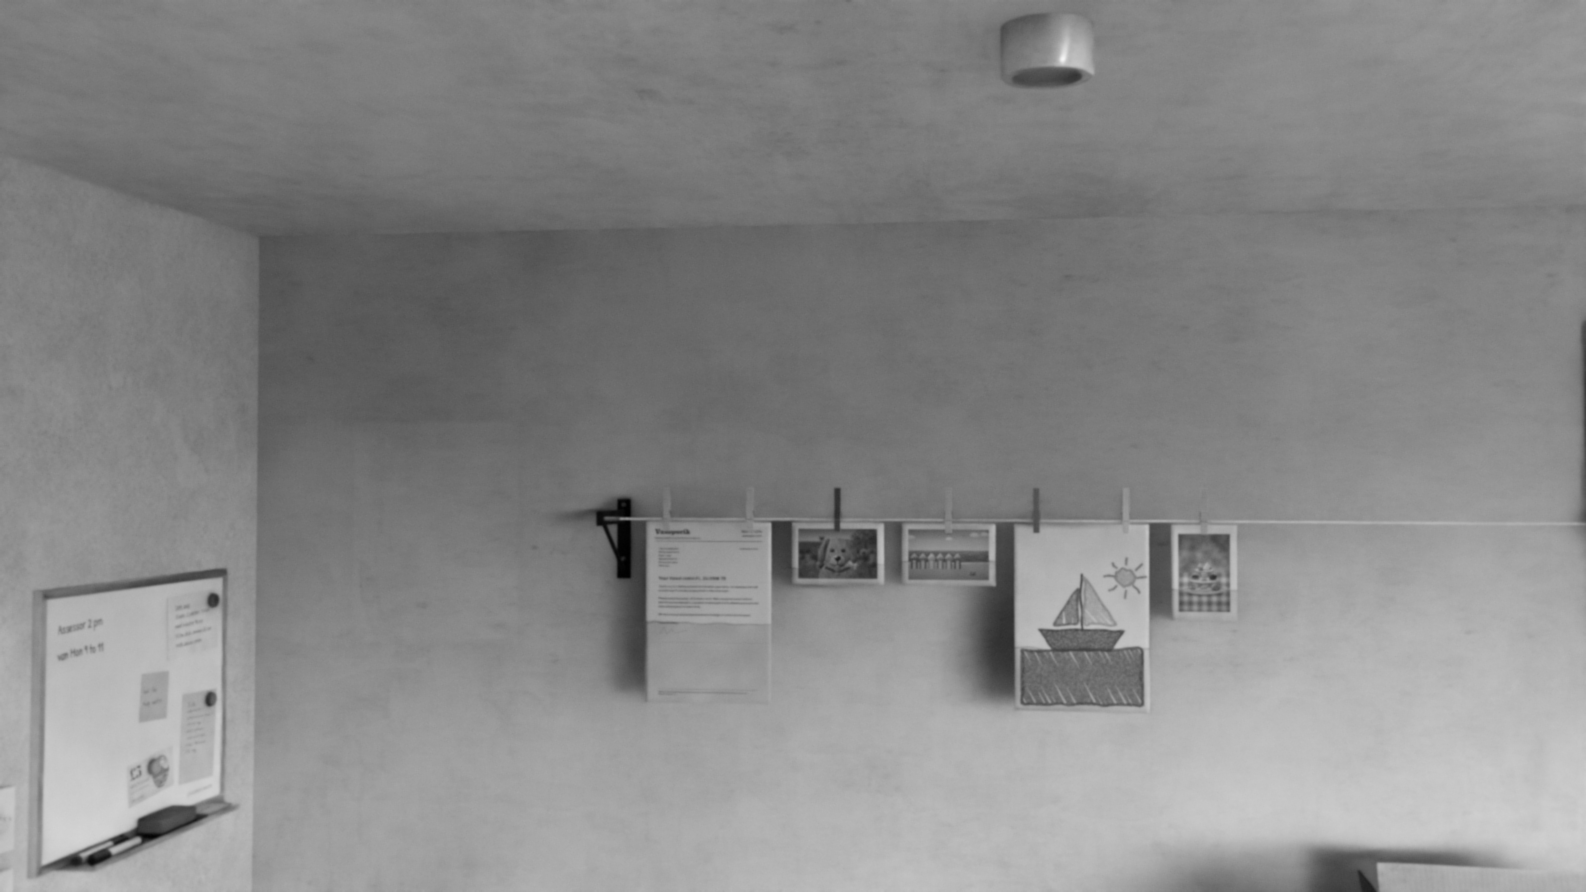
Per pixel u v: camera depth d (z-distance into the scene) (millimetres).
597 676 2625
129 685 2315
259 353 2728
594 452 2635
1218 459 2485
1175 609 2343
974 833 2526
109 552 2281
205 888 2551
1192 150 2002
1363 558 2449
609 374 2635
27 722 2094
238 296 2660
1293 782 2456
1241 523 2478
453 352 2676
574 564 2635
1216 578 2338
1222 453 2485
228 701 2623
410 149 1998
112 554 2288
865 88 1678
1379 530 2447
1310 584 2460
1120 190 2283
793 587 2580
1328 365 2464
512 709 2645
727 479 2601
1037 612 2372
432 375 2681
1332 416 2462
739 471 2598
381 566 2685
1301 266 2474
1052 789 2510
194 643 2495
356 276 2705
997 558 2532
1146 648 2349
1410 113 1802
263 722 2709
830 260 2585
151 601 2373
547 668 2638
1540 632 2409
